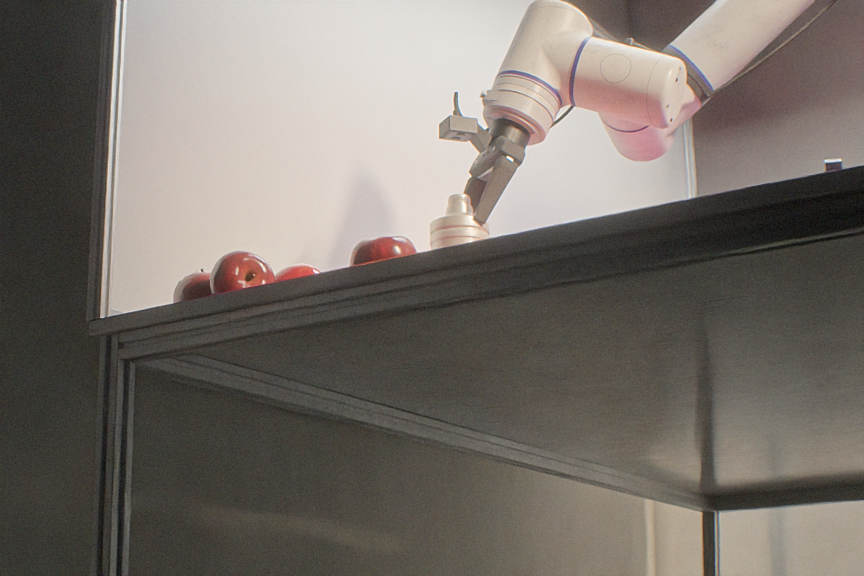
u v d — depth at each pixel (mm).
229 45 2046
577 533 3241
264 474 2440
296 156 2132
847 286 1435
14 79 2121
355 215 2228
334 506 2573
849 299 1484
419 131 2400
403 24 2407
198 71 1987
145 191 1878
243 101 2054
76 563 2103
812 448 2431
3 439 2029
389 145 2325
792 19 1947
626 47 1868
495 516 2978
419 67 2428
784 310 1541
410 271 1458
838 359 1761
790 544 3300
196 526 2302
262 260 1722
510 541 3013
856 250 1314
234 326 1633
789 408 2085
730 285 1455
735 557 3394
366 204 2254
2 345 2048
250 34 2086
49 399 2102
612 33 3739
